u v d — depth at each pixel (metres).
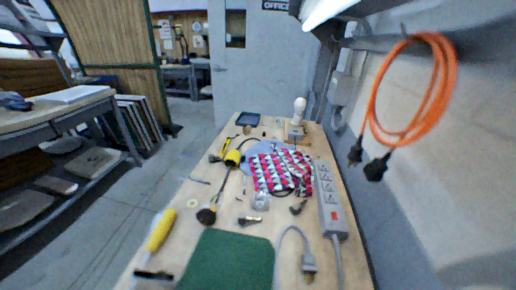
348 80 0.590
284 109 1.786
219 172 0.513
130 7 1.372
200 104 3.414
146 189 1.476
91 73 1.855
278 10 1.264
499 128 0.150
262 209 0.404
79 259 0.901
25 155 1.130
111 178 1.536
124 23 1.467
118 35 1.545
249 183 0.483
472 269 0.127
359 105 0.538
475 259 0.126
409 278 0.230
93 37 1.578
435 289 0.186
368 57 0.493
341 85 0.605
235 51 1.507
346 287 0.269
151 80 1.818
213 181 0.479
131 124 1.555
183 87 3.777
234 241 0.330
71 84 1.249
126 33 1.527
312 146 0.679
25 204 0.904
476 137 0.169
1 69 0.945
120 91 1.871
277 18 1.303
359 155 0.320
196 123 2.673
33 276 0.808
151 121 1.775
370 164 0.309
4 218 0.825
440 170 0.218
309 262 0.290
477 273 0.124
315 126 0.845
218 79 1.686
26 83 1.039
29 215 0.847
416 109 0.284
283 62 1.511
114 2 1.352
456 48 0.157
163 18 3.220
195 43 3.475
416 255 0.230
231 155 0.516
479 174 0.162
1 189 1.051
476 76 0.174
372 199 0.396
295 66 1.517
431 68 0.247
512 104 0.144
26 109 0.796
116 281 0.843
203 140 2.260
